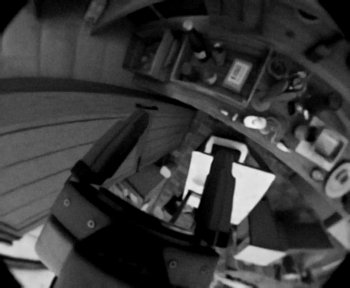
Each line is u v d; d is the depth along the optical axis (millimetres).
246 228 790
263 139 381
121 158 78
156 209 2887
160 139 876
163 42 348
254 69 305
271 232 592
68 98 186
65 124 216
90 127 302
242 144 1025
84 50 332
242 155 1047
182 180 1886
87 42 312
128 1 121
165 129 847
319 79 145
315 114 202
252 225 744
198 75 456
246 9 132
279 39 164
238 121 429
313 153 234
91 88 273
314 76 156
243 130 427
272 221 703
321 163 209
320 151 206
